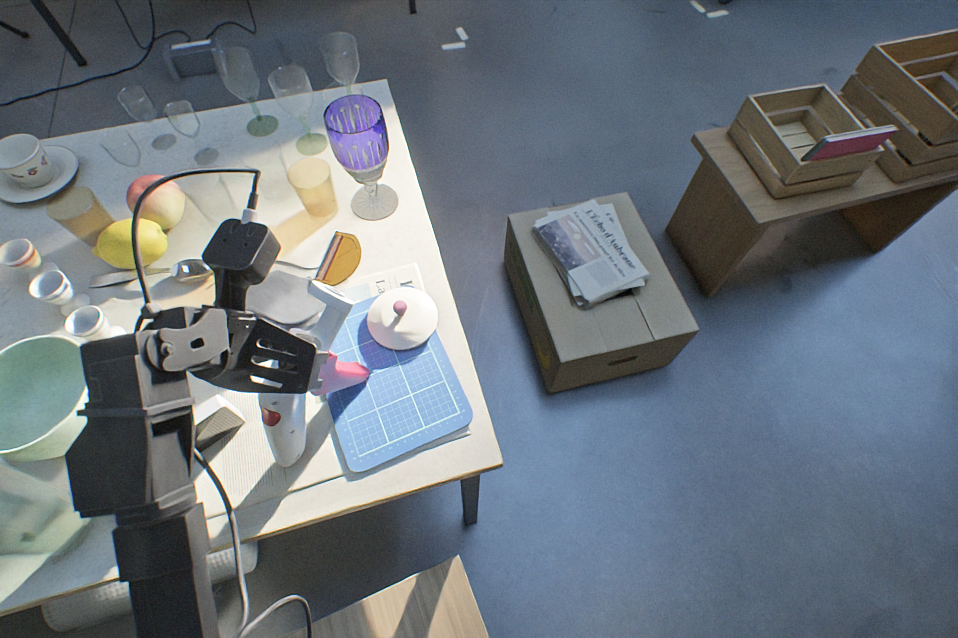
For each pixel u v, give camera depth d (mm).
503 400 1444
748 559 1242
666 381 1475
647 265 1390
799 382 1475
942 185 1456
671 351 1381
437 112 2058
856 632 1167
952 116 1137
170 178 371
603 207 1447
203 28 2343
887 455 1370
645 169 1902
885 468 1353
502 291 1628
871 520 1288
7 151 830
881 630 1169
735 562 1238
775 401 1446
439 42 2296
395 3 2452
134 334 308
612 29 2351
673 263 1686
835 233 1753
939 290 1637
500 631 1165
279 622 1172
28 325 724
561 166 1908
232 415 620
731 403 1442
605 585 1213
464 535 1266
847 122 1266
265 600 1194
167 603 315
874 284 1647
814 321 1578
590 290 1300
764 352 1523
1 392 619
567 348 1263
